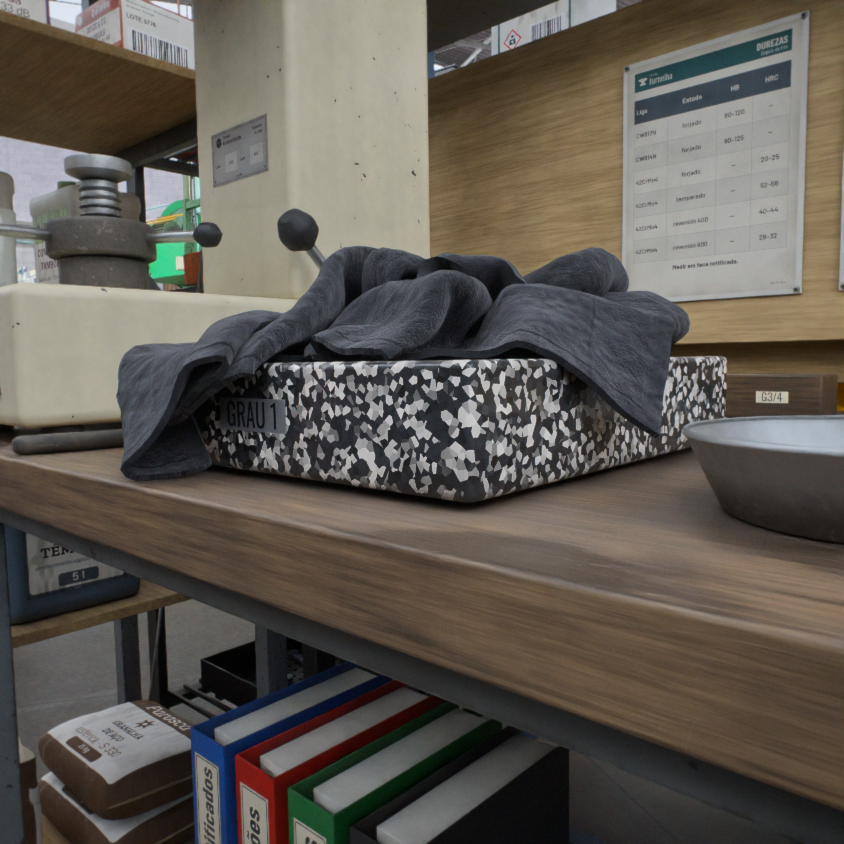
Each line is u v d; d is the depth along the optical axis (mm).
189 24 1117
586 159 1001
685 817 1528
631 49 946
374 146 840
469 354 354
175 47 1099
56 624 973
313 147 776
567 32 1006
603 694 203
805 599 191
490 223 1118
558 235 1039
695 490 348
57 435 537
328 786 802
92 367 600
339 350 373
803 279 829
